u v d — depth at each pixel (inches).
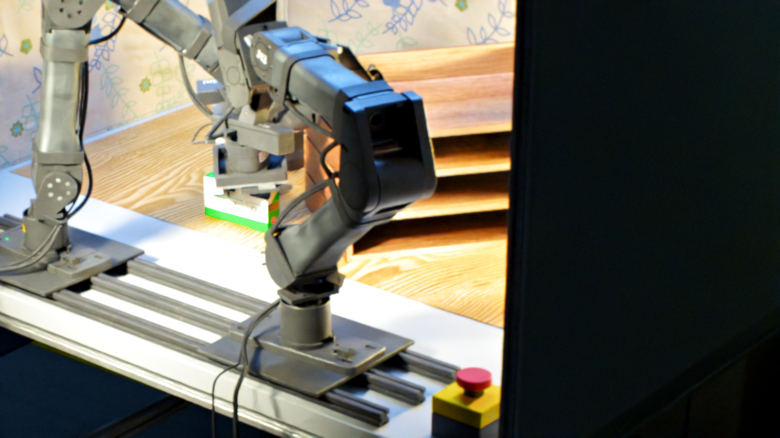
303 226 85.01
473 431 81.16
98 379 154.43
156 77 124.27
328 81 80.23
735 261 88.59
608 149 76.38
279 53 82.99
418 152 79.40
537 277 75.02
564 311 77.47
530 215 73.25
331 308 95.78
